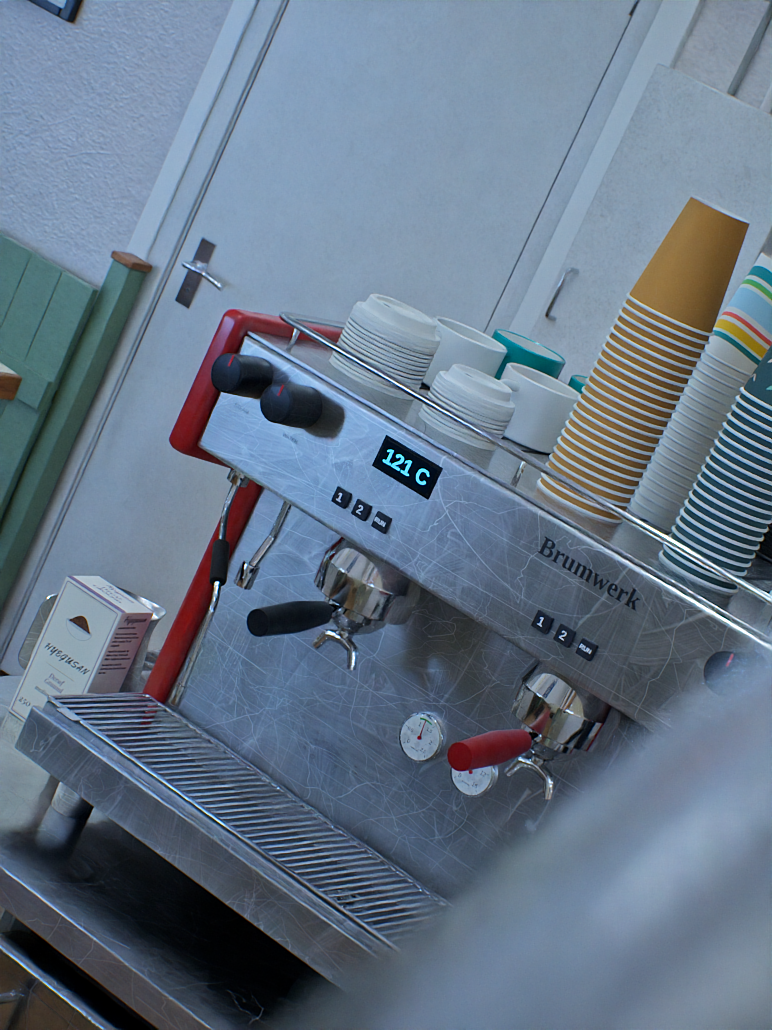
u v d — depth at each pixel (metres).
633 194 4.864
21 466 5.597
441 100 5.213
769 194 4.721
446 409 2.462
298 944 2.440
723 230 2.387
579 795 0.187
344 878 2.513
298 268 5.378
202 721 2.753
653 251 4.838
